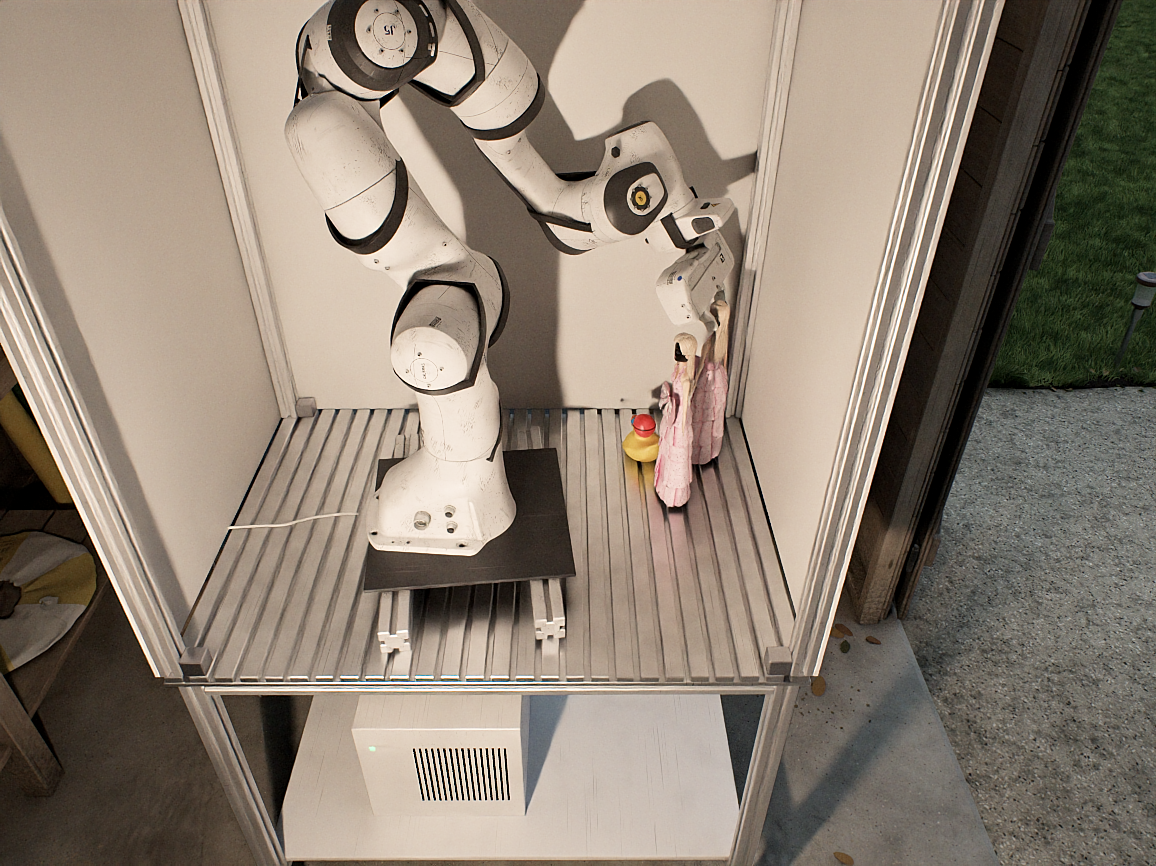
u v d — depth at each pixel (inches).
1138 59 269.21
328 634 45.64
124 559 38.31
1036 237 60.45
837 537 37.99
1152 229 164.94
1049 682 80.04
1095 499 101.13
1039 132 56.07
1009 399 118.09
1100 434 111.56
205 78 47.80
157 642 42.14
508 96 39.97
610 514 53.38
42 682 70.47
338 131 36.45
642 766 63.11
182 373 45.92
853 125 37.31
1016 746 74.60
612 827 59.34
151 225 42.52
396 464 49.99
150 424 42.41
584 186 46.04
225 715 47.55
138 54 41.25
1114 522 97.89
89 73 37.03
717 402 54.72
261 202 53.17
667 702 67.60
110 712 76.86
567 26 47.16
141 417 41.52
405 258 39.54
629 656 44.49
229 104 49.35
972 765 73.11
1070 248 155.89
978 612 86.96
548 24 47.10
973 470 105.49
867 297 35.57
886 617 85.99
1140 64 267.10
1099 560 92.97
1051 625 85.60
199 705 45.89
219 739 47.28
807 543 44.55
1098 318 137.23
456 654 44.58
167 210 44.22
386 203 37.92
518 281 56.49
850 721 76.24
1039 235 60.34
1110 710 77.58
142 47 41.64
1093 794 70.99
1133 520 98.17
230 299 52.44
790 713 46.01
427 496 46.95
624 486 56.30
